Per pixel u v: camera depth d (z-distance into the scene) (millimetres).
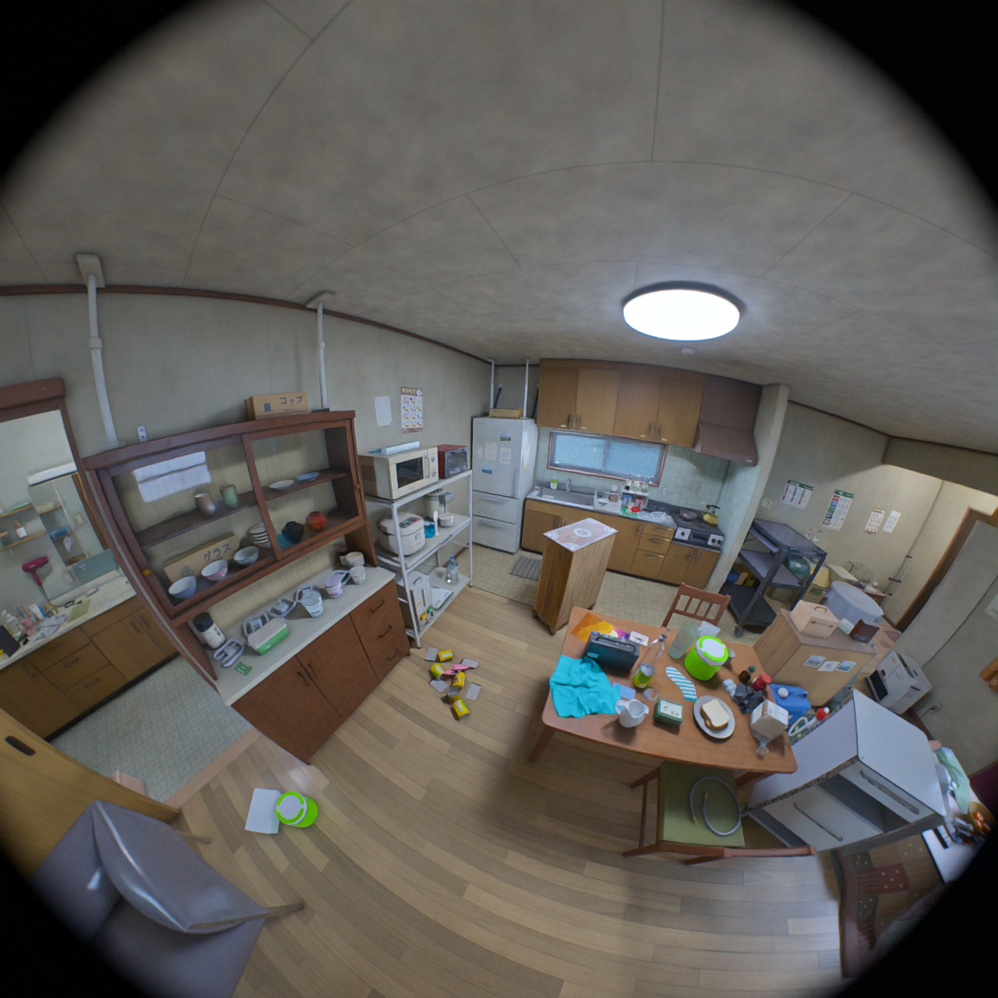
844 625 815
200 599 602
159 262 251
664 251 492
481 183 347
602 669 1011
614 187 308
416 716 1326
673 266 552
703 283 583
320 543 1082
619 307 990
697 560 2279
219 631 768
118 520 342
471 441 2875
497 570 2882
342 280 755
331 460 1295
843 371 635
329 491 1360
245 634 835
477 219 486
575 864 567
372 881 461
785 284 379
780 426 1407
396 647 1564
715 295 594
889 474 1103
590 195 351
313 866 449
